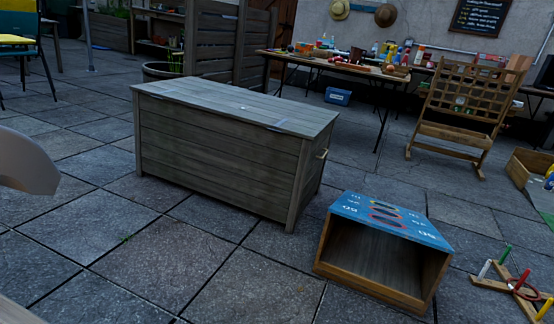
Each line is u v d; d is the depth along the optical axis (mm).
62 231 1466
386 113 2898
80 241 1426
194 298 1247
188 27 2600
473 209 2297
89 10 6420
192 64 2719
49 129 2452
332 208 1332
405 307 1339
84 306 1139
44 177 199
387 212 1684
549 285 1640
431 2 4414
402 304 1340
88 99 3251
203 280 1328
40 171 193
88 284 1226
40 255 1320
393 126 4109
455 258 1730
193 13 2541
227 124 1624
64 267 1282
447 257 1191
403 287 1414
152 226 1593
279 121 1580
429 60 4414
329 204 2054
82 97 3281
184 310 1184
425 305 1298
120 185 1889
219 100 1778
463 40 4423
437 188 2541
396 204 2191
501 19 4174
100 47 6100
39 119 2603
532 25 4084
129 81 4177
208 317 1173
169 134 1801
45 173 198
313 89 5494
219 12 2982
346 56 4485
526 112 4428
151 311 1161
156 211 1719
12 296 1133
